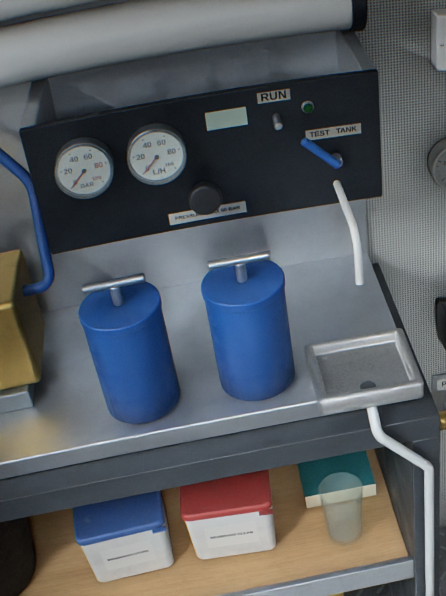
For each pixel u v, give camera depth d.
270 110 1.092
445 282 1.602
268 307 1.161
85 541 1.414
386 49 1.274
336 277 1.454
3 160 1.131
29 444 1.202
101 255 1.367
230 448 1.240
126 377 1.166
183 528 1.587
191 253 1.412
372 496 1.639
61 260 1.351
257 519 1.489
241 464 1.248
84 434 1.215
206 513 1.453
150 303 1.143
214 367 1.307
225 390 1.263
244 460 1.244
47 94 1.131
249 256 1.148
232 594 1.456
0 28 1.035
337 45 1.229
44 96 1.106
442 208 1.494
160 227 1.162
